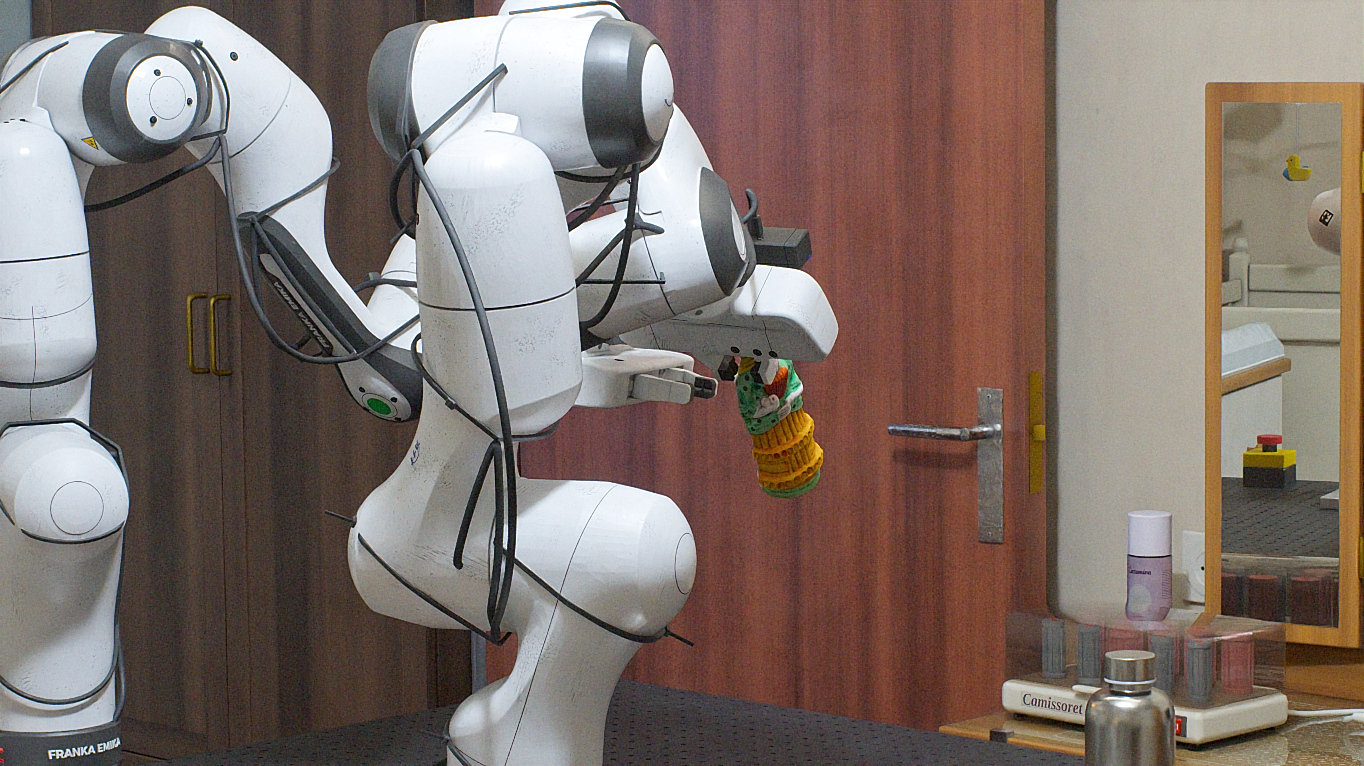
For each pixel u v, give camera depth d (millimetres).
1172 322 4045
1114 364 4110
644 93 2420
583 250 2811
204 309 5558
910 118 4094
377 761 3498
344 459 5343
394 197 2436
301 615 5447
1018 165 3980
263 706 5534
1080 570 4170
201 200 5541
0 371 2834
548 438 4597
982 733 3729
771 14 4244
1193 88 3998
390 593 2471
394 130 2451
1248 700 3657
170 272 5619
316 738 3617
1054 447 4184
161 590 5703
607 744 3568
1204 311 4011
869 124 4141
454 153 2386
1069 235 4143
